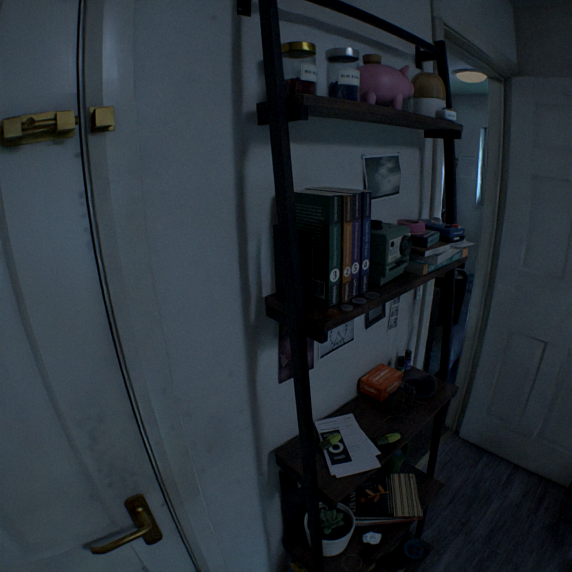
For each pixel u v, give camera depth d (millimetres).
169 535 640
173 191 490
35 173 360
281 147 472
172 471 587
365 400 922
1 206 343
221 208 551
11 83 305
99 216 418
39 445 431
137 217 449
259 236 614
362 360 941
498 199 1535
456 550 1269
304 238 532
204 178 517
